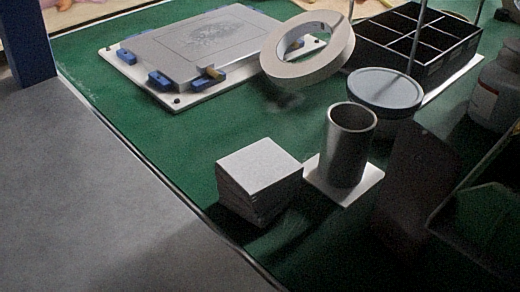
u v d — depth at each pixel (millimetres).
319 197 418
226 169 374
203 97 532
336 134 387
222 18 680
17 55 384
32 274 247
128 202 297
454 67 602
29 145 340
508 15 791
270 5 786
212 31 642
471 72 624
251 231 383
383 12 642
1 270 247
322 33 700
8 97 394
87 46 648
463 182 242
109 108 521
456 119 527
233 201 387
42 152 334
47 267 252
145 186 310
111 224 281
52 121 366
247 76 570
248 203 360
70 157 331
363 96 471
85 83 564
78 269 253
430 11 673
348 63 604
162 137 480
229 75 571
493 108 493
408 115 471
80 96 545
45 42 398
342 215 401
